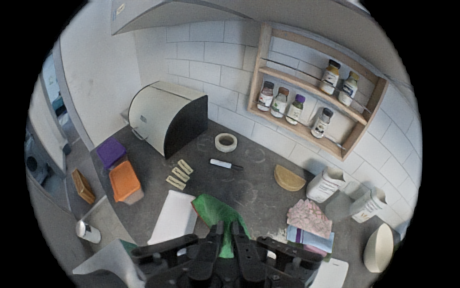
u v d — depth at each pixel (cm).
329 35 18.5
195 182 46.3
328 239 29.1
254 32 34.4
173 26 47.7
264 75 43.1
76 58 36.8
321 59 27.7
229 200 42.7
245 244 8.0
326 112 32.7
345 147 34.2
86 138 73.8
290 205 42.1
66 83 38.8
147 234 31.5
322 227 32.9
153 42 62.6
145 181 44.0
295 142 50.8
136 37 67.6
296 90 39.3
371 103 21.3
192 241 9.0
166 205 28.1
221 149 56.8
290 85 39.6
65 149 132.6
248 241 9.2
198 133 62.1
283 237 34.2
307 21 16.5
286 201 43.2
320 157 46.5
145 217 35.1
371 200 27.1
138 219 34.1
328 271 22.0
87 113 67.9
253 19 31.1
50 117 89.9
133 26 28.7
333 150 36.1
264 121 54.7
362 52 14.1
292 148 53.3
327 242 28.0
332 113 31.9
